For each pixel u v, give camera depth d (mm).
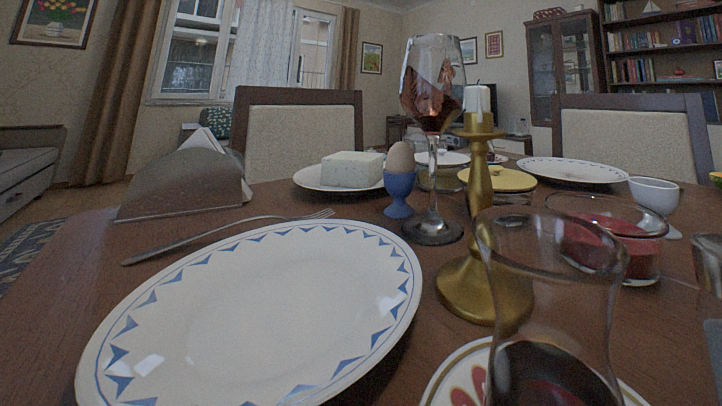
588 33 2736
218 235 302
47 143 2495
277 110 782
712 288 130
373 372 154
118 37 2926
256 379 144
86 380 128
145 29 3077
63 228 311
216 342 166
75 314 191
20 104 2535
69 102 2725
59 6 2760
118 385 128
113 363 138
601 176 544
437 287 218
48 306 198
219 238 296
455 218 356
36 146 2454
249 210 370
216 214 355
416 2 5327
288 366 152
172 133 3194
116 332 156
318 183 473
